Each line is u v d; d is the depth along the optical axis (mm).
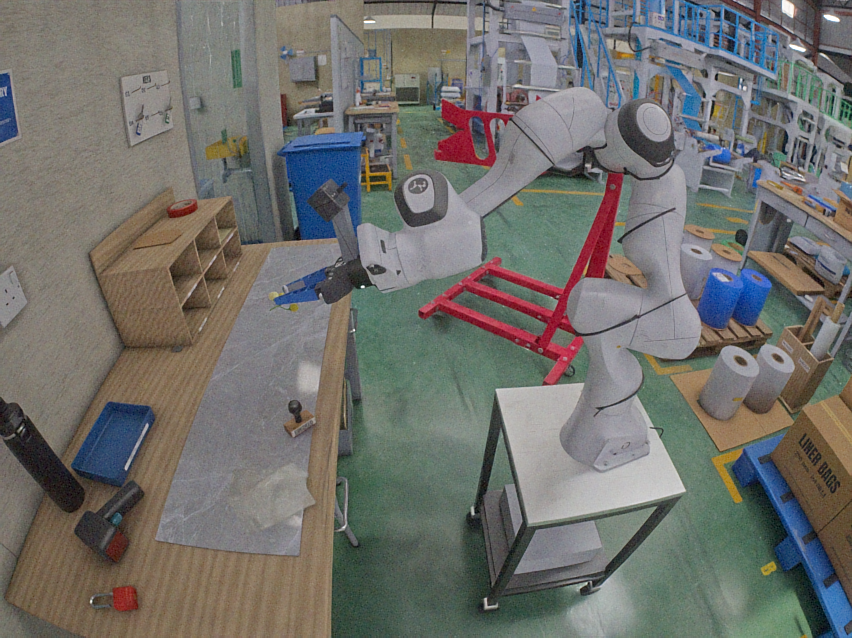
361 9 8119
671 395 1878
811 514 990
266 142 2416
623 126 565
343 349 985
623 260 2814
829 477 937
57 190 662
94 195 814
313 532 593
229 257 1385
